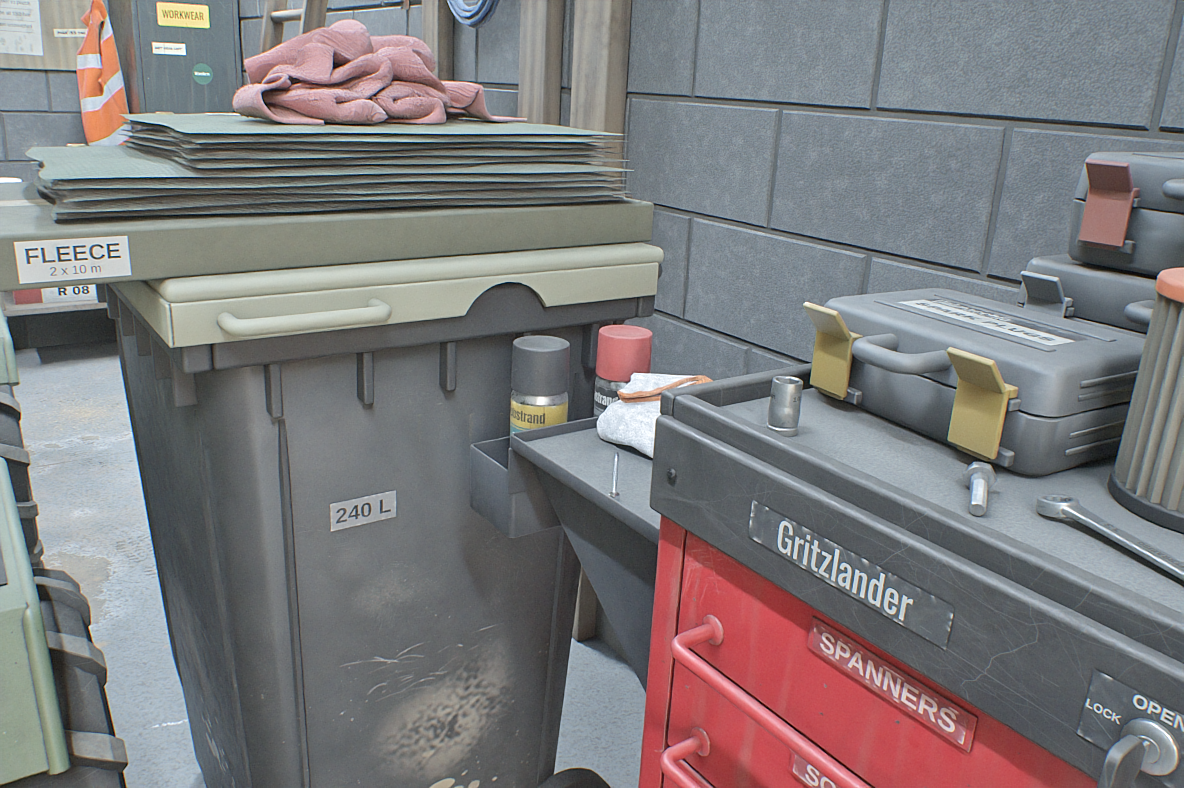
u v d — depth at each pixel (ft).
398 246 3.279
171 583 4.788
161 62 11.795
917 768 1.754
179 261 2.856
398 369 3.442
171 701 6.132
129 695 6.165
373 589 3.710
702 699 2.275
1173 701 1.304
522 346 3.133
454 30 7.597
